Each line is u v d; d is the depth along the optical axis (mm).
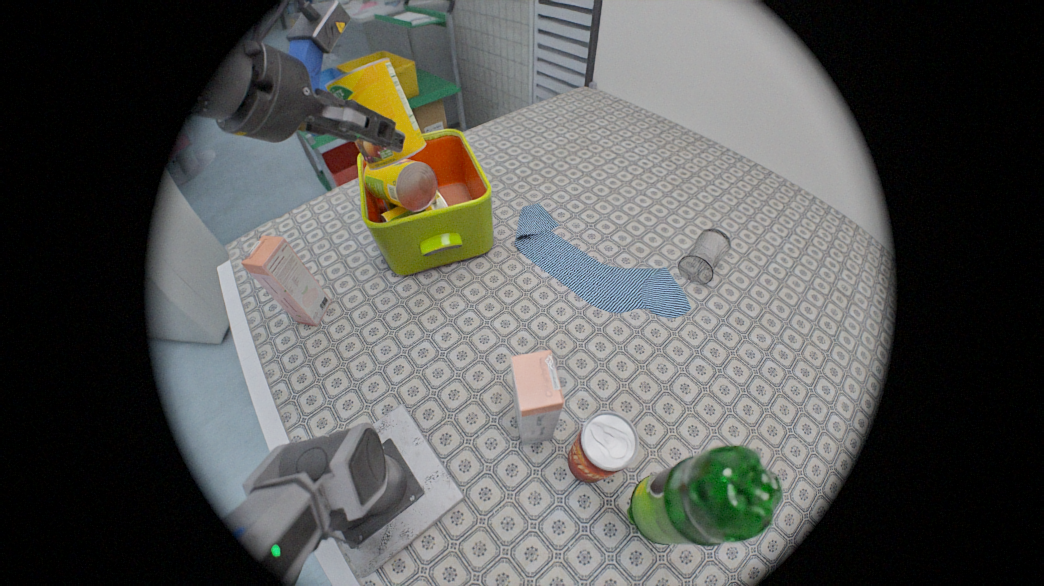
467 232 521
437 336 491
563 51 1524
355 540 317
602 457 284
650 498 247
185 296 1181
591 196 686
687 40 735
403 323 505
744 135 764
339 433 258
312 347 480
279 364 462
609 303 521
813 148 650
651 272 558
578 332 493
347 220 651
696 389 437
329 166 1874
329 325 503
